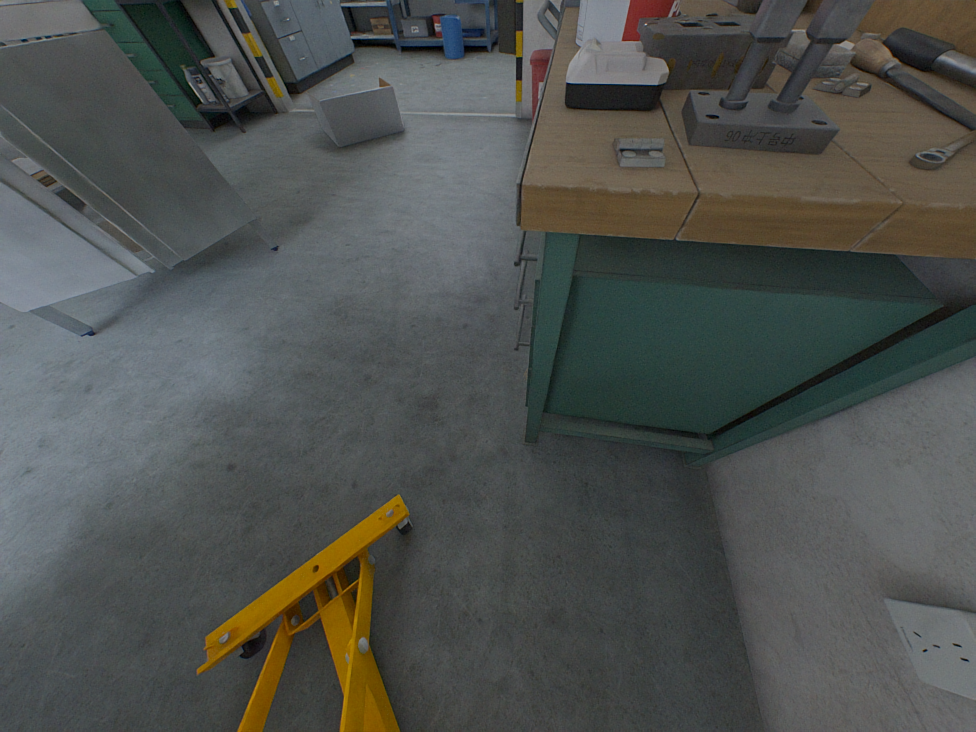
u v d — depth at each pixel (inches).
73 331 48.15
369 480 35.72
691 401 25.94
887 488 17.68
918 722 15.27
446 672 26.23
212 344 48.59
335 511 33.87
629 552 30.92
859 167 9.88
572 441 37.79
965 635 13.24
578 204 10.11
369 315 51.41
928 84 14.52
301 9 121.58
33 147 34.13
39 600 29.91
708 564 30.16
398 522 29.45
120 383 44.67
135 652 27.51
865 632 17.95
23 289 41.33
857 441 19.57
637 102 13.11
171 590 30.09
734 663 26.08
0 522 34.13
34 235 38.47
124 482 36.33
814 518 21.82
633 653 26.61
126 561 31.63
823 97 13.85
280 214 71.38
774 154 10.60
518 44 88.72
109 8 81.90
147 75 94.27
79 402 42.97
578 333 20.29
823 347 17.81
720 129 10.59
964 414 14.90
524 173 10.35
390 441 38.42
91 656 27.43
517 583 29.69
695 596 28.75
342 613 26.11
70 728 24.91
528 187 9.88
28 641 28.14
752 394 23.46
